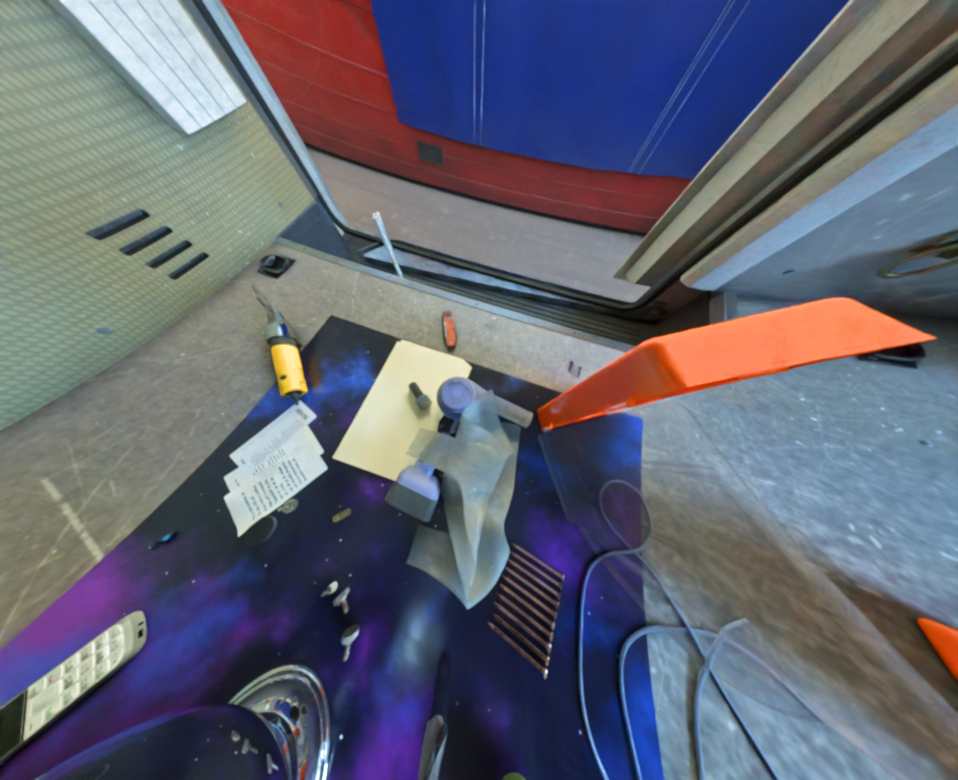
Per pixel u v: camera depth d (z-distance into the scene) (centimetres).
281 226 62.1
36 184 38.7
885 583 36.4
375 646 31.5
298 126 188.0
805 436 43.4
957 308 51.6
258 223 57.8
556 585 33.9
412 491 31.9
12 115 37.3
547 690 30.5
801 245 46.5
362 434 41.6
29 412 43.4
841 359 49.4
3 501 38.9
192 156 47.9
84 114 40.3
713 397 45.9
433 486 33.0
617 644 32.1
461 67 127.9
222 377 46.2
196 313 51.9
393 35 130.2
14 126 37.5
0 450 41.4
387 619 32.4
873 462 42.1
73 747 30.5
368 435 41.5
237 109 51.7
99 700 31.4
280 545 35.5
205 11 53.1
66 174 39.9
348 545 35.4
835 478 41.0
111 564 35.5
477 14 115.7
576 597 33.5
